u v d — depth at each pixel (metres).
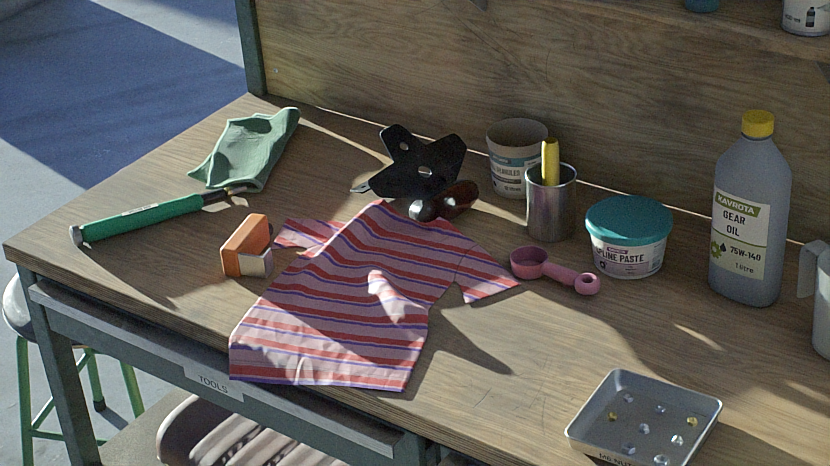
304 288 1.654
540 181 1.735
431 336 1.565
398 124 1.800
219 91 4.099
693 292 1.604
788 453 1.360
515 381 1.485
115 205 1.867
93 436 2.007
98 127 3.949
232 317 1.623
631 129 1.739
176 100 4.066
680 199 1.748
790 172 1.489
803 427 1.391
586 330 1.555
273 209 1.830
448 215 1.785
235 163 1.927
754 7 1.516
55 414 2.838
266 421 1.637
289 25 2.021
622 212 1.646
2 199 3.626
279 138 1.959
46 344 1.889
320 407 1.528
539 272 1.641
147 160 1.972
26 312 2.360
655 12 1.522
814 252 1.659
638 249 1.604
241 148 1.965
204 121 2.066
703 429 1.394
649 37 1.655
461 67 1.860
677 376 1.474
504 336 1.556
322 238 1.756
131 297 1.677
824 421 1.397
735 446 1.373
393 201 1.828
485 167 1.889
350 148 1.962
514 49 1.789
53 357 1.896
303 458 1.941
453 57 1.859
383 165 1.913
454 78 1.877
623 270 1.626
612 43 1.692
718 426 1.401
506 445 1.397
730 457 1.360
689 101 1.666
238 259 1.678
